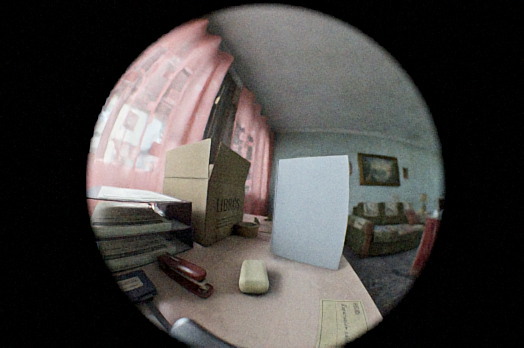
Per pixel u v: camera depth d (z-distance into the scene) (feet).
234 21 1.274
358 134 6.756
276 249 1.030
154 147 1.271
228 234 1.382
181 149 1.204
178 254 0.718
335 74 3.116
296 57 2.791
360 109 4.624
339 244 0.726
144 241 0.603
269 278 0.656
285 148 8.485
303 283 0.591
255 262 0.708
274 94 5.089
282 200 1.073
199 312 0.280
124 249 0.365
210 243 1.048
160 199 0.679
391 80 1.887
